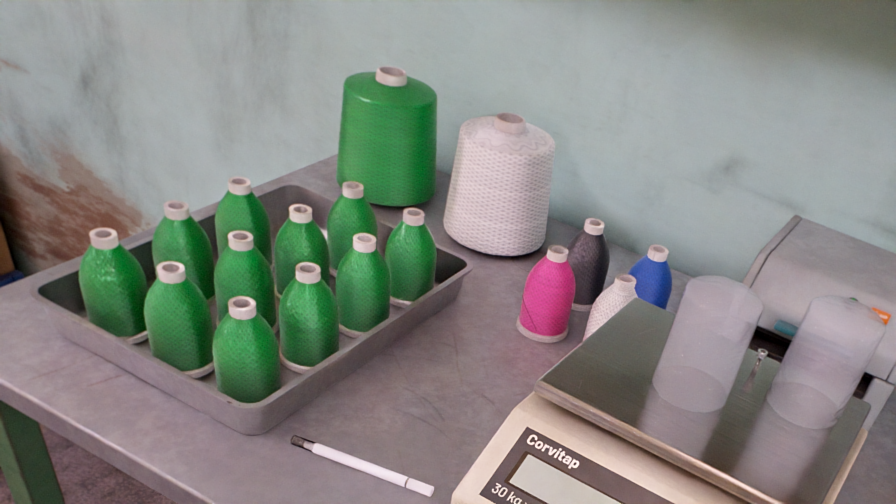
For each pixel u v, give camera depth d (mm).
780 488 714
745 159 1095
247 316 766
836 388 848
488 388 930
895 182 1025
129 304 839
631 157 1168
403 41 1233
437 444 847
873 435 1002
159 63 1485
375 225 1005
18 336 849
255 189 1161
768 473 726
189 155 1580
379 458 817
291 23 1308
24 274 2098
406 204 1182
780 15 982
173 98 1517
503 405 913
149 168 1654
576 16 1094
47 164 1802
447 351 967
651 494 732
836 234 1018
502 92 1204
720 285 1213
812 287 905
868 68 970
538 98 1184
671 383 799
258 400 815
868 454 972
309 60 1331
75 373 825
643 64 1088
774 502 702
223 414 792
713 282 1216
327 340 866
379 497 779
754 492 707
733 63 1036
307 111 1390
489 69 1194
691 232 1188
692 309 1143
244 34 1362
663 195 1177
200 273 905
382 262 909
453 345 978
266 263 875
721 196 1138
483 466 754
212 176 1583
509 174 1058
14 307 881
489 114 1234
